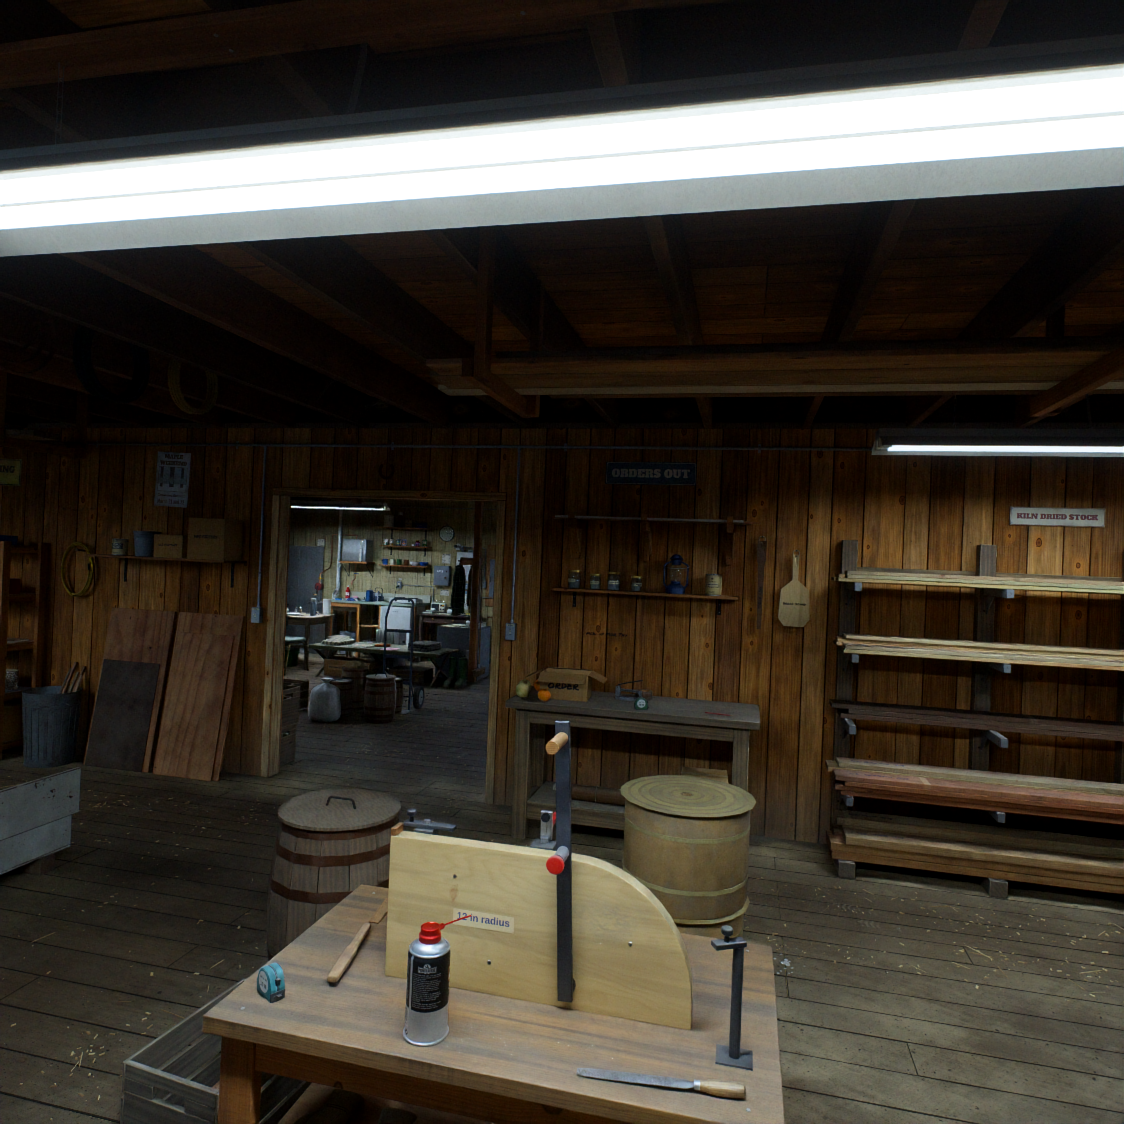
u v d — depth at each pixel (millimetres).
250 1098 1763
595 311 3437
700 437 4958
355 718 7758
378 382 4342
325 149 1228
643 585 5030
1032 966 3359
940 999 3068
